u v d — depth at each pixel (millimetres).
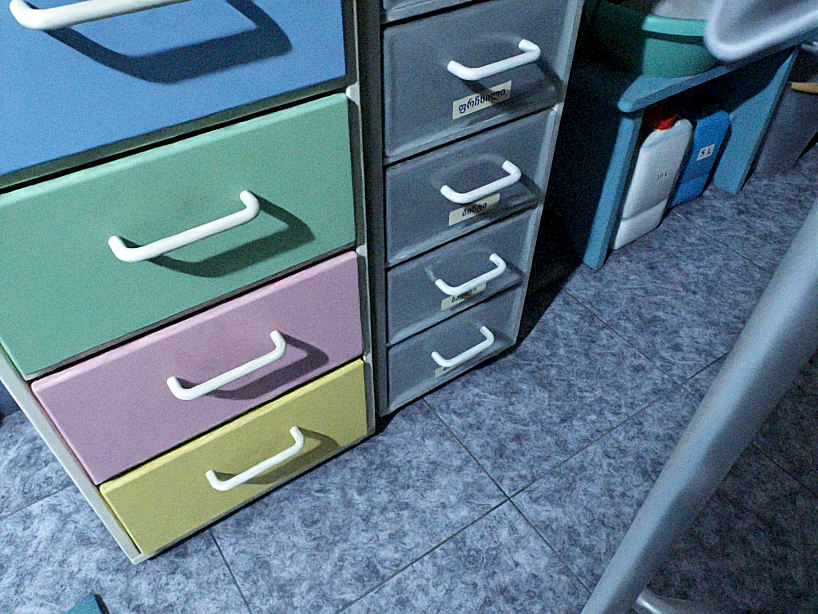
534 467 1039
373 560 931
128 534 851
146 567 921
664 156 1271
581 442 1073
